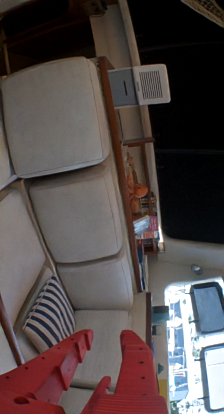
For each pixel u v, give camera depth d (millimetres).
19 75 738
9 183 924
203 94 1362
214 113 1397
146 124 1623
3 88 771
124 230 1353
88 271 1226
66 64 748
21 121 806
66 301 1056
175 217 1977
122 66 1491
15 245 891
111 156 1148
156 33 1246
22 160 868
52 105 793
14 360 365
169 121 1589
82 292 1308
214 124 1438
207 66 1235
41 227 1110
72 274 1235
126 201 1262
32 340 793
